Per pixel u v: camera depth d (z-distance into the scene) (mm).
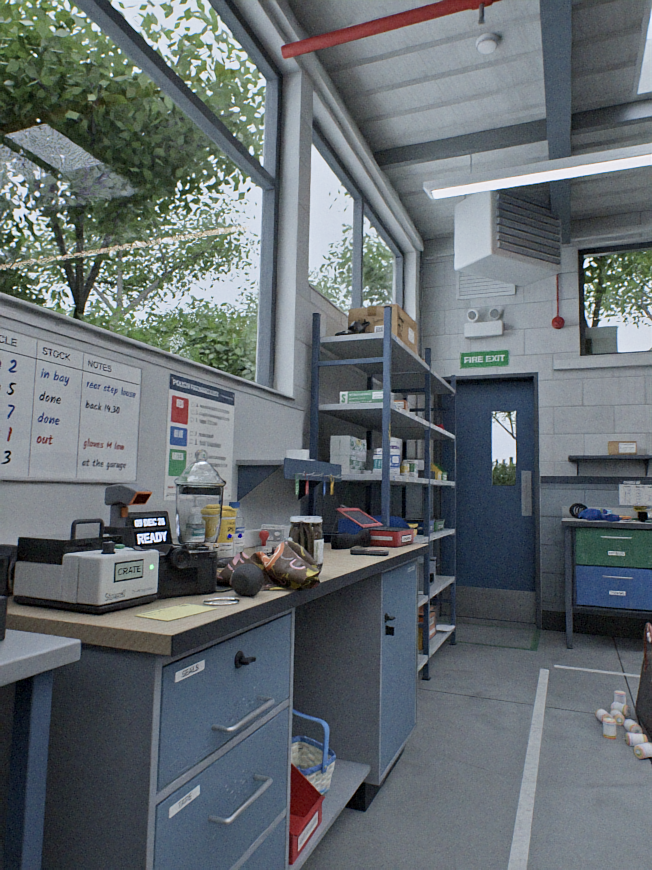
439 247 5439
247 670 1208
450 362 5301
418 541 3307
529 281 4745
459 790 2195
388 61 3219
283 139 2980
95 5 1822
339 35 2660
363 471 3092
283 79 3013
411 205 4880
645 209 4819
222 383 2174
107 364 1628
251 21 2674
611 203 4732
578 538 4276
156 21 5394
